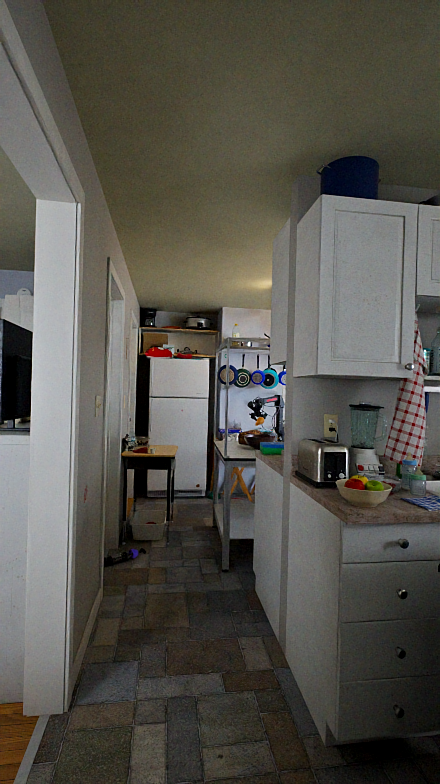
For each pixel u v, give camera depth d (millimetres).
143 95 1482
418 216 1736
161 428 4774
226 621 2288
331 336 1681
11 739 1487
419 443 1784
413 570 1435
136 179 2078
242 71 1359
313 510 1670
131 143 1774
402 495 1628
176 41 1249
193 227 2670
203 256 3241
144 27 1204
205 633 2169
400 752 1477
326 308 1676
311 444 1785
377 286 1708
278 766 1409
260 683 1808
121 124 1648
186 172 1998
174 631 2180
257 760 1429
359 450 1850
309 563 1700
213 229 2694
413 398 1786
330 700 1457
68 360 1605
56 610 1604
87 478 1991
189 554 3208
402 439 1793
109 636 2120
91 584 2188
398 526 1426
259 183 2085
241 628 2224
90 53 1303
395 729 1429
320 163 1889
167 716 1611
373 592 1414
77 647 1858
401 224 1729
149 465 3417
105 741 1489
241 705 1678
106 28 1210
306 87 1422
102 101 1519
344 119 1582
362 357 1703
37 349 1588
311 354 1742
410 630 1435
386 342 1716
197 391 4833
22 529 1659
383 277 1712
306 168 1934
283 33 1211
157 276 3849
